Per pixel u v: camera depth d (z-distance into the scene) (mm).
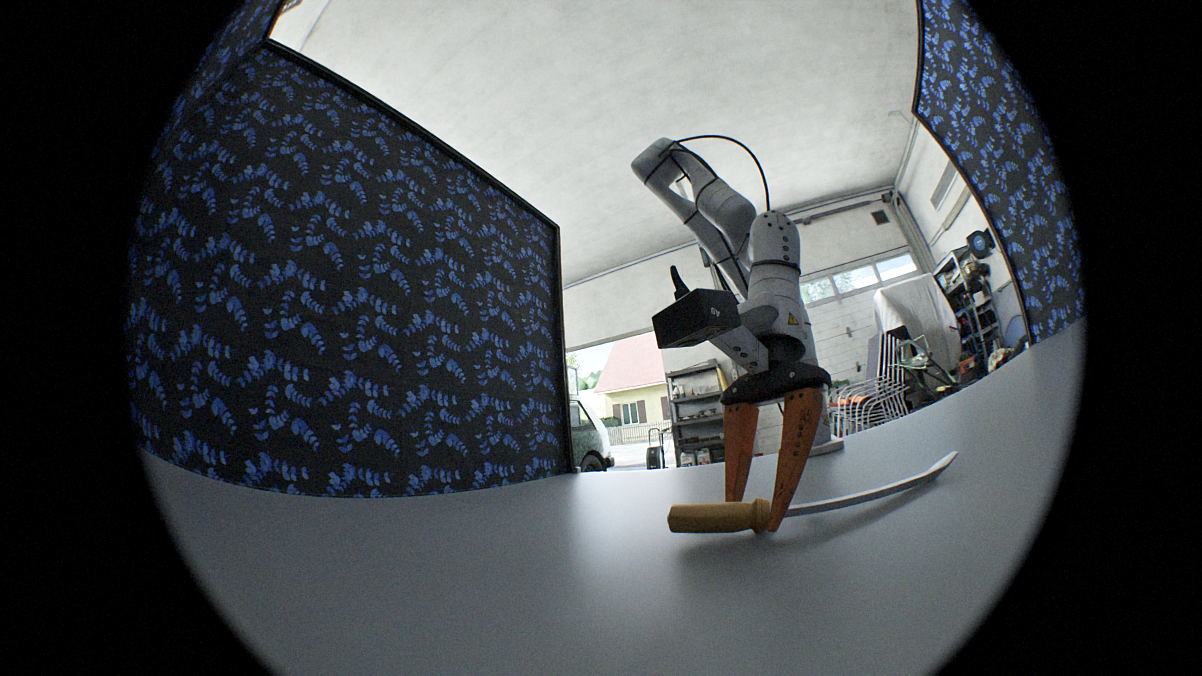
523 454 717
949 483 104
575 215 4294
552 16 1615
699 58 2066
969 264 1685
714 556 185
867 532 125
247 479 167
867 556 97
